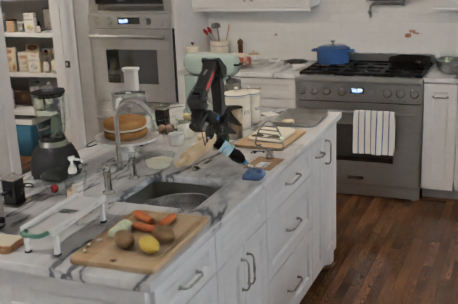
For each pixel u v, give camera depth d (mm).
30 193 2947
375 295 3931
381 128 5068
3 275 2369
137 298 2180
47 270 2248
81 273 2200
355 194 5461
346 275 4180
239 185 2936
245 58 5678
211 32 6088
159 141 3652
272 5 5600
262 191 3009
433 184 5192
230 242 2734
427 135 5111
